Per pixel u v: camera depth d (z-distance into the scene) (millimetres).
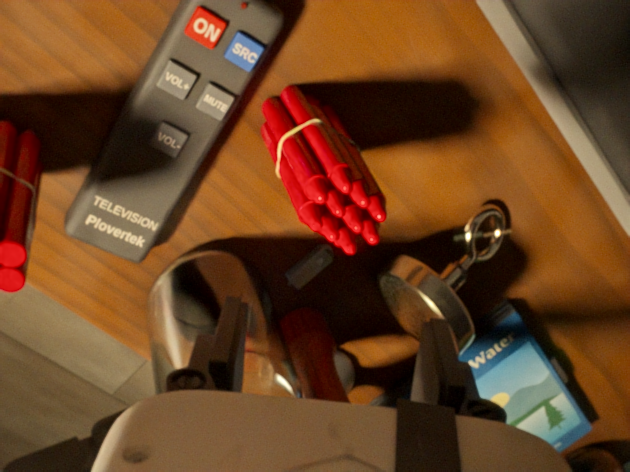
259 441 150
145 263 474
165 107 403
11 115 402
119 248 441
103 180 415
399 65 451
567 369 652
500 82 477
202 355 216
